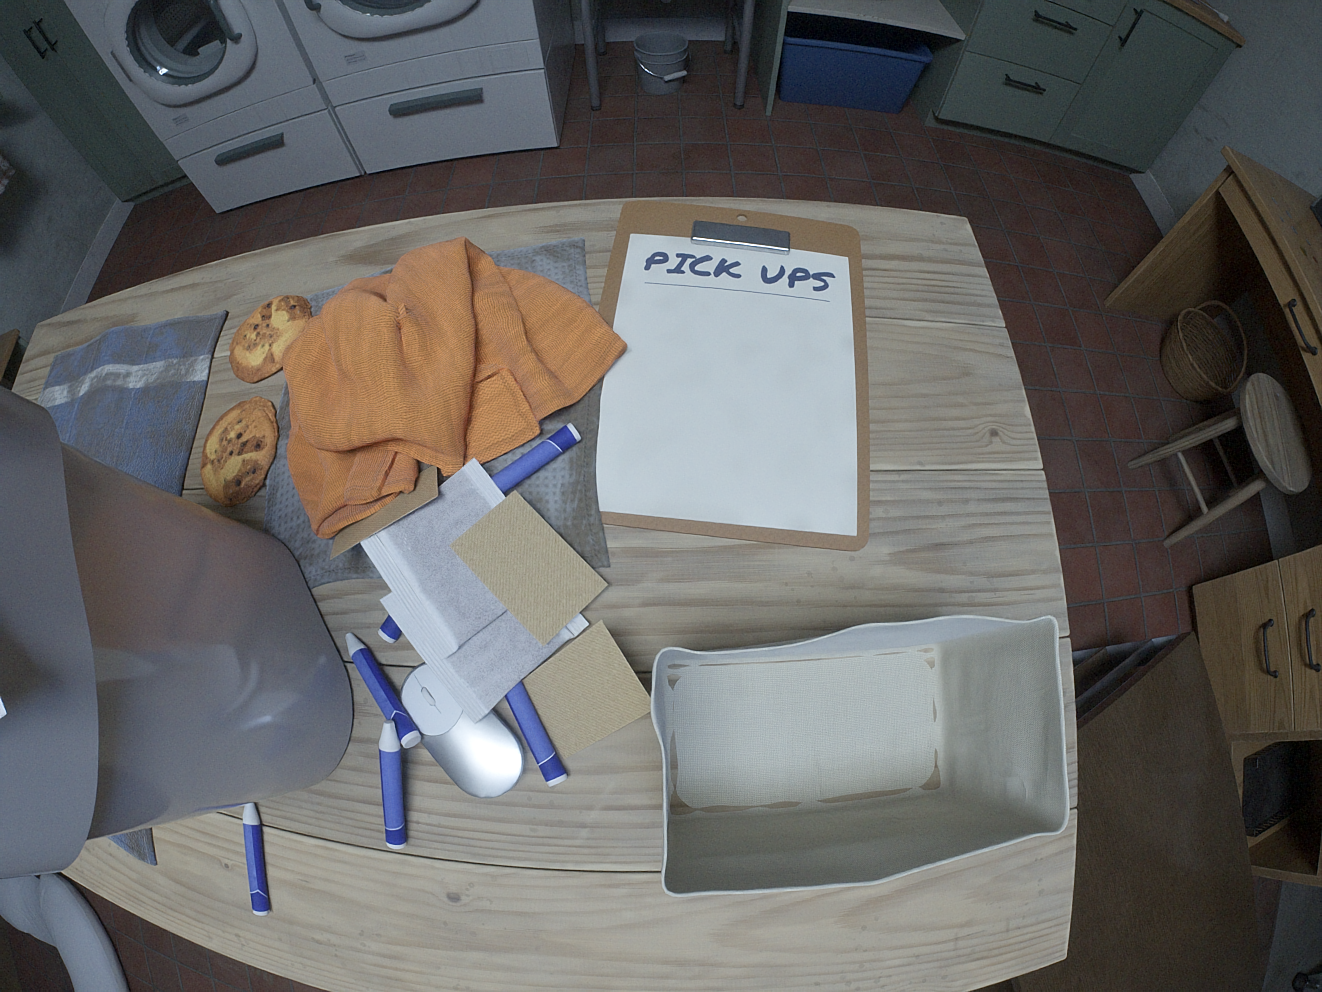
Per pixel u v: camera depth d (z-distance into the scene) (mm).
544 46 1338
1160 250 1231
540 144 1646
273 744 280
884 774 371
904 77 1611
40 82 926
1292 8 638
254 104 1258
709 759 376
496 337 435
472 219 519
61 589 148
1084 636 1228
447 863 350
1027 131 1646
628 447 440
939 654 395
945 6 1397
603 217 517
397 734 351
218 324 483
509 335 426
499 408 436
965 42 1358
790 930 337
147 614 209
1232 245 1121
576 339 454
